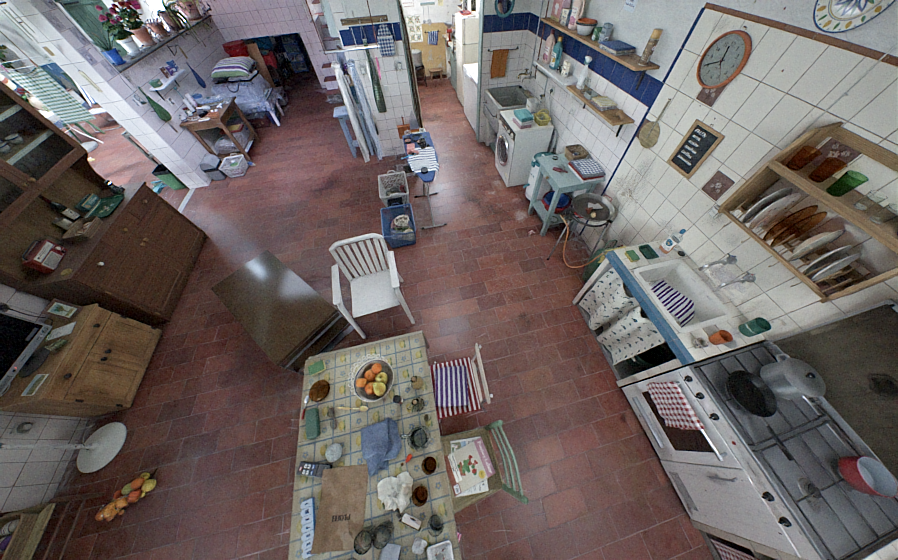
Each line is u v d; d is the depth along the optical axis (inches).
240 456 75.94
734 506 52.88
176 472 73.54
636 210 89.59
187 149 143.76
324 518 46.55
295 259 119.73
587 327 98.39
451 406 65.83
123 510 67.83
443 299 106.33
